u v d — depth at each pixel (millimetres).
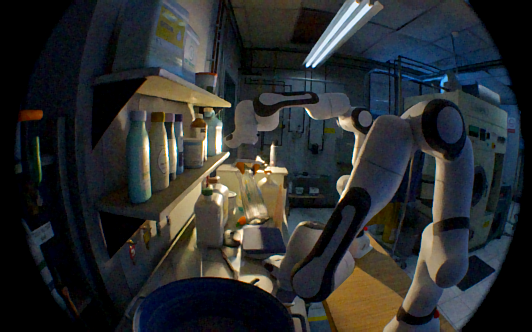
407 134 393
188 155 988
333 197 4198
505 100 3087
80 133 416
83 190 434
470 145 359
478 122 1809
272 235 1139
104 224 509
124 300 555
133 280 648
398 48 2707
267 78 3837
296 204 4204
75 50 365
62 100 385
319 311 1619
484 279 1418
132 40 436
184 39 592
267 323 526
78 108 400
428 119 339
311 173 4116
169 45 519
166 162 675
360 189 404
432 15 1492
